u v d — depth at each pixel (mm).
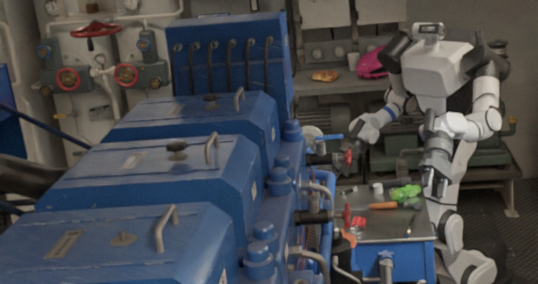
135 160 1576
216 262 1179
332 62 4444
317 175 2347
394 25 4508
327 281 1641
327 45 4369
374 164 4294
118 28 2726
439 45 2782
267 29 2103
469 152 2889
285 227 1559
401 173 4194
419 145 4506
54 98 4376
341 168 2932
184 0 4544
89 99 4296
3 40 4115
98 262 1134
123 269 1104
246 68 2056
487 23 4469
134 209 1320
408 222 2412
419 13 4476
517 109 4622
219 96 1929
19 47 4288
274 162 1803
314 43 4370
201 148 1614
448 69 2659
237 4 4237
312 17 4221
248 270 1347
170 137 1826
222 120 1806
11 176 2045
